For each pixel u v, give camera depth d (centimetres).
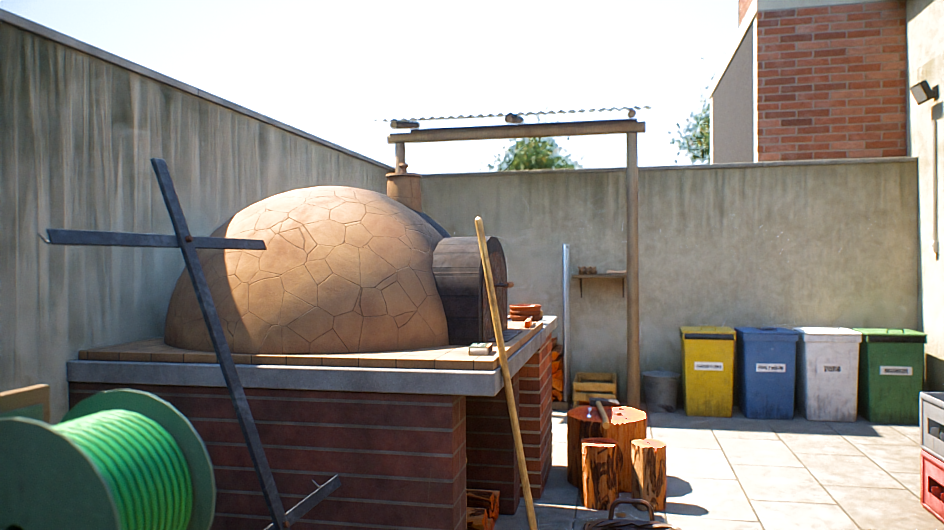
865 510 325.5
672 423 500.0
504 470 322.4
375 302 229.4
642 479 326.3
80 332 239.2
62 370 231.3
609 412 373.3
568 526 308.2
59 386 230.0
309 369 214.1
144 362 228.0
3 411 114.8
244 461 220.0
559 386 540.6
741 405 532.2
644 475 325.9
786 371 507.5
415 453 208.3
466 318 242.7
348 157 475.0
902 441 446.6
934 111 499.5
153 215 276.7
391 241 243.6
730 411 516.0
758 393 511.5
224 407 221.3
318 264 230.0
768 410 510.7
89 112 243.6
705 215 561.0
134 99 266.2
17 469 94.9
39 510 94.2
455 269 245.2
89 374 230.4
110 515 91.9
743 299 555.5
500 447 322.7
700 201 561.9
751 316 554.2
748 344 511.5
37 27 220.1
